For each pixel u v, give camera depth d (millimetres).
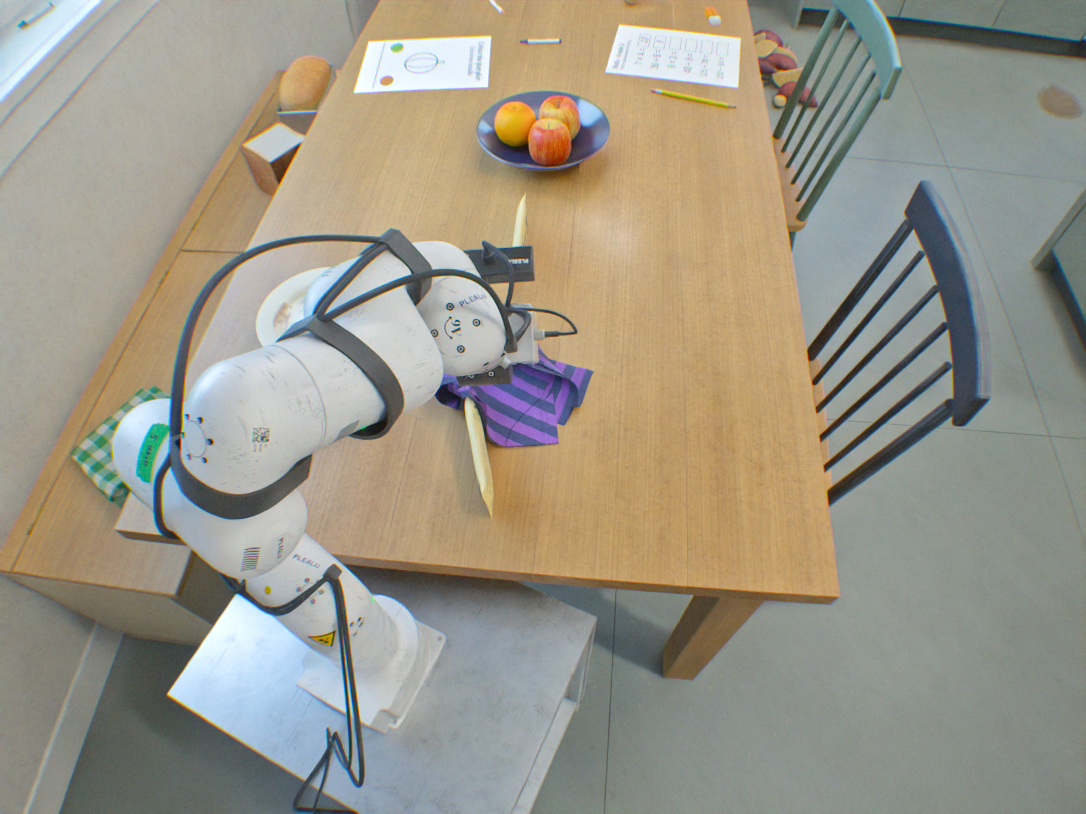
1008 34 2844
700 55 1381
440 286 552
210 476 391
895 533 1580
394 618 784
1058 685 1372
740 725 1349
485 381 699
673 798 1276
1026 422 1751
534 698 806
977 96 2644
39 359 1178
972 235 2163
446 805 740
